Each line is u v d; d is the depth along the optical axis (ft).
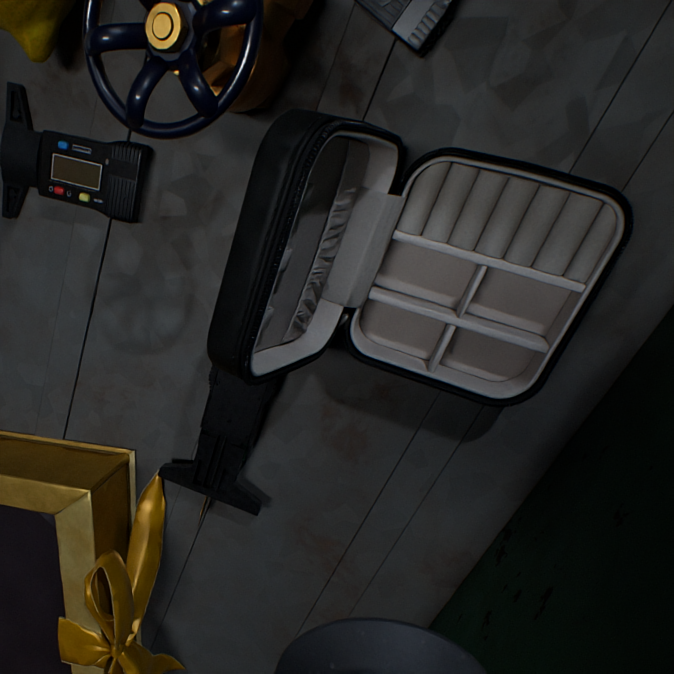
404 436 1.204
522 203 0.897
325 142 0.702
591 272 0.906
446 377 1.040
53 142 1.172
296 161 0.701
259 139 1.077
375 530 1.305
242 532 1.450
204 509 1.400
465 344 1.062
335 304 1.029
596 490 0.904
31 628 1.549
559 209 0.888
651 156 0.890
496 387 1.046
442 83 0.946
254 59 0.705
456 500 1.219
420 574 1.319
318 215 0.883
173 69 0.753
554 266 0.913
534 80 0.904
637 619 0.674
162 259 1.238
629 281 0.963
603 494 0.879
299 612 1.487
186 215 1.182
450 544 1.264
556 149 0.928
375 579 1.367
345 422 1.238
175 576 1.577
